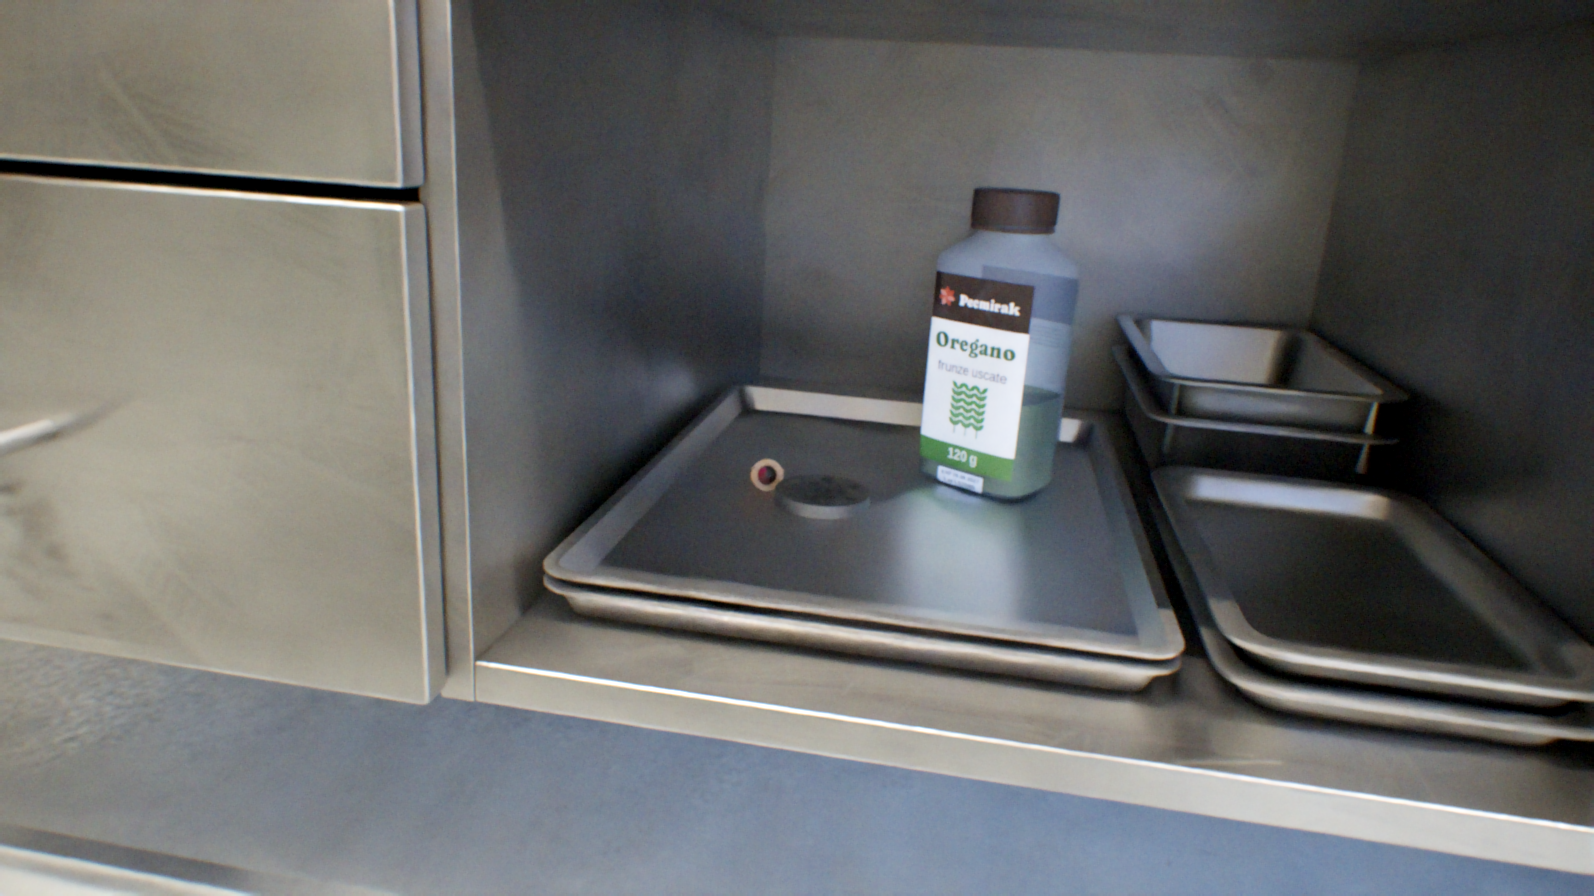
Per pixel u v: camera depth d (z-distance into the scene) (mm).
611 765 686
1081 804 675
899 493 689
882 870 604
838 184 963
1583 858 400
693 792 664
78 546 465
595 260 563
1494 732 446
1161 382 742
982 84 917
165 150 405
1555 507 509
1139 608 524
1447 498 623
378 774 663
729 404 830
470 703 747
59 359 440
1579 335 504
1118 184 919
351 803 634
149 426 441
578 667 469
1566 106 538
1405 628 513
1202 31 692
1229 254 919
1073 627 515
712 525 616
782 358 1018
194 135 401
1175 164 907
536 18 462
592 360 575
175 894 555
